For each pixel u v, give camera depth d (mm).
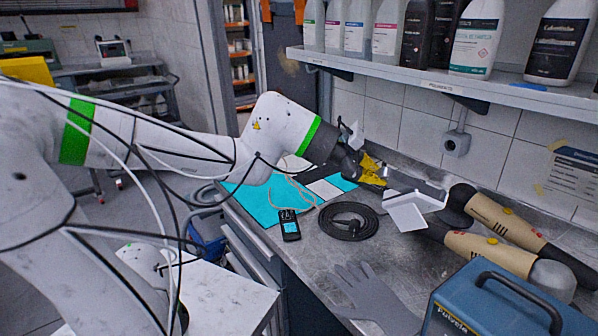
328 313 1284
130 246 724
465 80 707
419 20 789
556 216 887
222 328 815
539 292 567
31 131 407
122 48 3500
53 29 3492
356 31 983
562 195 866
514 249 722
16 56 3174
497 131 956
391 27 894
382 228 963
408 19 810
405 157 1253
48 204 386
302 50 1151
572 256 771
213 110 2965
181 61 3331
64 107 486
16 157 357
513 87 635
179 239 484
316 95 1545
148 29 4015
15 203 358
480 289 575
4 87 438
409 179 723
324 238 929
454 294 567
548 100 594
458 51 747
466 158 1063
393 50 919
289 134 661
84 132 494
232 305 875
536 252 809
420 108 1149
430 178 1187
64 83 3295
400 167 1290
